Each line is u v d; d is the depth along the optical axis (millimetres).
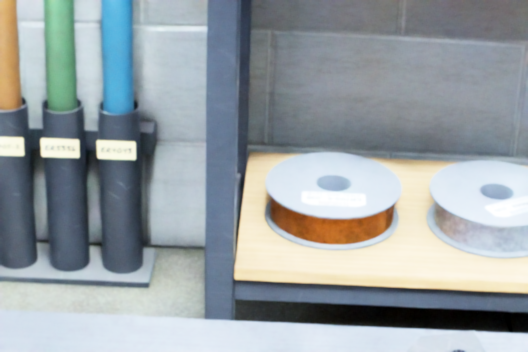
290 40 2113
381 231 1940
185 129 2198
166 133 2202
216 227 1819
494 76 2144
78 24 2102
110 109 2072
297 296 1886
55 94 2057
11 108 2072
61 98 2060
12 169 2117
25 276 2199
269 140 2213
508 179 2002
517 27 2099
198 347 577
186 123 2193
